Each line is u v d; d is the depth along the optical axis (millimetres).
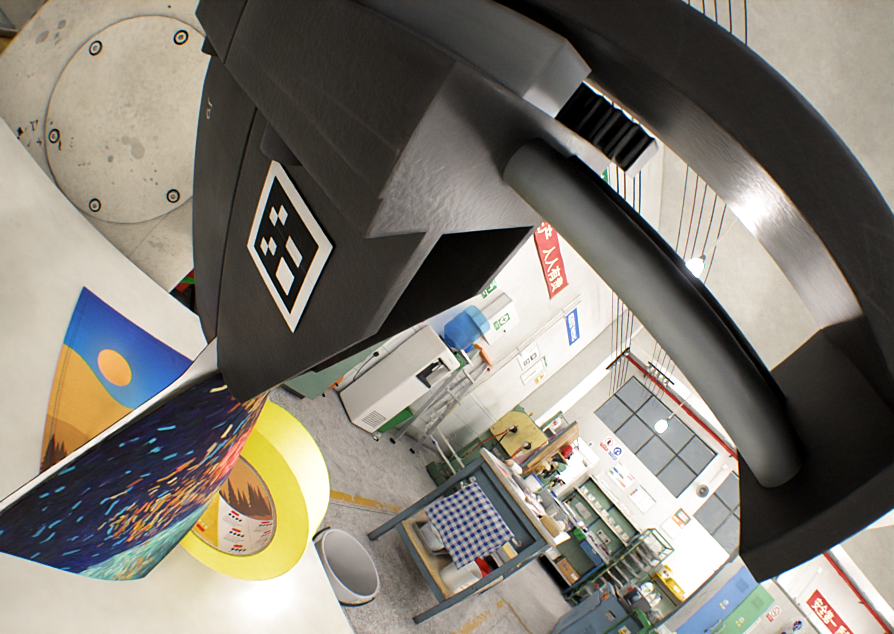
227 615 149
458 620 1588
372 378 2789
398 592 1409
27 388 108
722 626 1674
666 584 3725
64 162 213
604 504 5040
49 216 179
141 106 247
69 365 156
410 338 2886
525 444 3204
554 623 2763
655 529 4036
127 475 59
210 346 69
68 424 131
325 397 2541
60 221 195
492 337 3370
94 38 159
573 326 4486
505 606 2265
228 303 59
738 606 1719
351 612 1042
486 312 3227
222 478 108
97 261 239
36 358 125
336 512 1551
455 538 1424
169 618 109
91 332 195
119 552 66
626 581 4158
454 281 54
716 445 4798
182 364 302
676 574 3910
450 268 54
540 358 4521
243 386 66
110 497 55
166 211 332
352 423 2665
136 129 257
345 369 2130
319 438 1988
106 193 271
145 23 191
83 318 191
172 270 379
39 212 165
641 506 4784
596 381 5263
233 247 52
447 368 2933
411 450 3507
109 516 57
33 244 151
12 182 128
